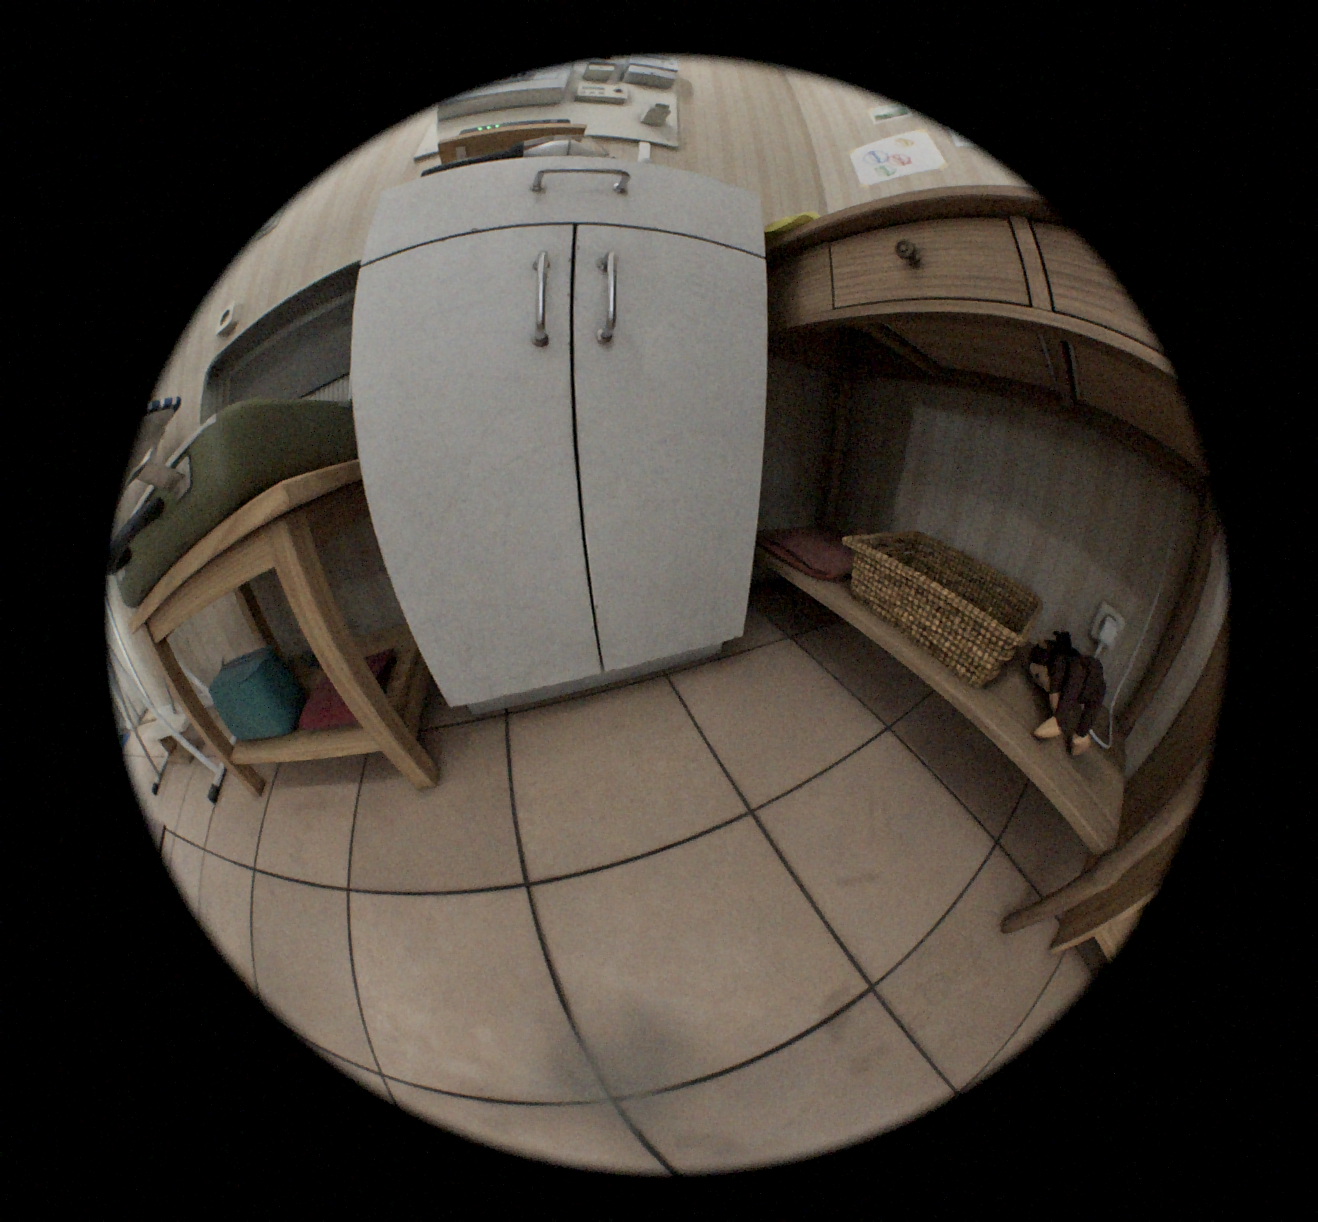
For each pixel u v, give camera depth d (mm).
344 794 306
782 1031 119
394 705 366
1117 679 169
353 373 161
